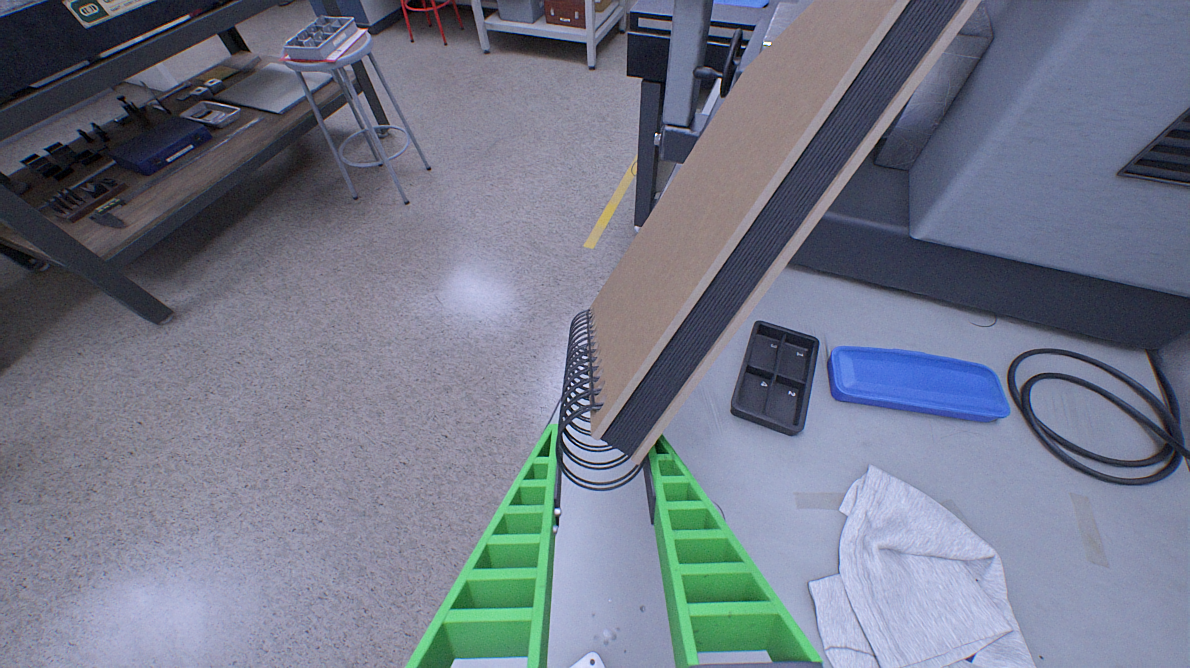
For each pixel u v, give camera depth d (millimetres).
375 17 3346
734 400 541
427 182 2288
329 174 2362
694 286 119
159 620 1193
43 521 1358
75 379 1658
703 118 781
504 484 1369
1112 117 394
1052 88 394
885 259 612
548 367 1609
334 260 1977
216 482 1408
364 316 1782
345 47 1728
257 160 1934
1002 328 619
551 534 127
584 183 2232
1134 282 495
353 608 1192
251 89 2210
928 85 554
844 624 425
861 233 596
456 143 2489
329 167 2400
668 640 427
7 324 1831
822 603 430
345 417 1524
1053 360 587
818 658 94
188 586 1238
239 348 1713
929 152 586
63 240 1444
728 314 121
